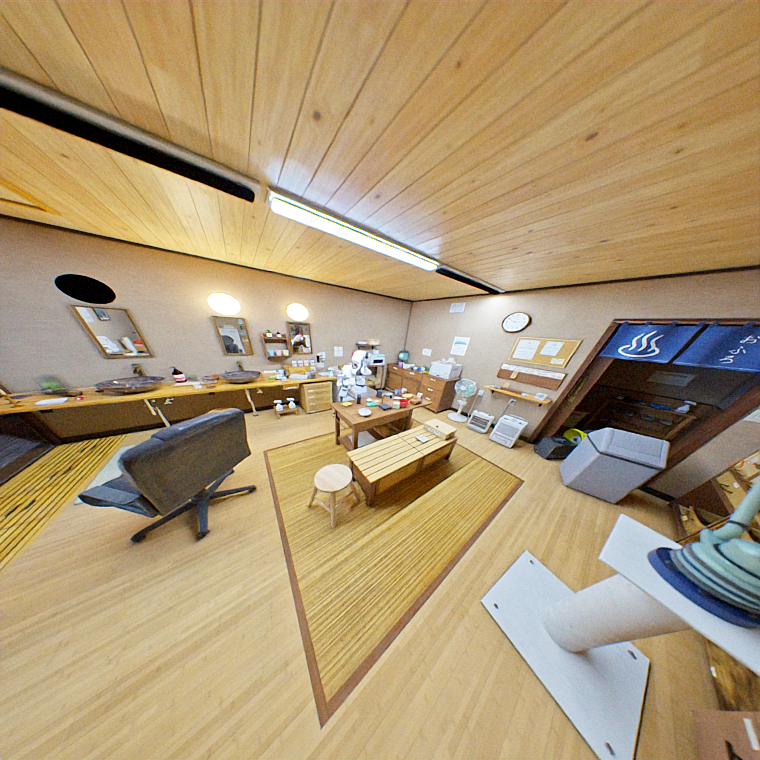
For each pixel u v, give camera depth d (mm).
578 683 740
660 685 755
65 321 1544
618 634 653
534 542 1256
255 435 2206
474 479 1770
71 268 1451
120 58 428
